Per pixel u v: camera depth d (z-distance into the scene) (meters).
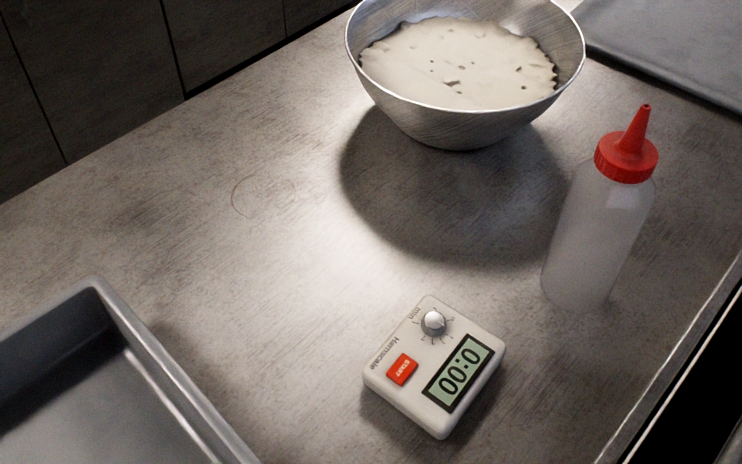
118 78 1.913
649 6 0.946
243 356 0.579
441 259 0.650
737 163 0.742
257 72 0.859
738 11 0.939
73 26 1.728
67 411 0.536
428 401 0.525
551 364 0.574
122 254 0.656
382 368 0.544
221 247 0.661
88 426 0.527
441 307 0.584
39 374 0.557
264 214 0.691
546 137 0.772
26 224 0.683
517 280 0.634
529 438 0.529
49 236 0.672
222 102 0.817
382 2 0.799
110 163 0.743
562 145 0.763
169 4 1.912
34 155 1.839
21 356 0.534
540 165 0.740
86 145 1.951
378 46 0.790
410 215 0.690
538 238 0.669
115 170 0.736
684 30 0.905
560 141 0.767
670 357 0.485
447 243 0.664
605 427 0.535
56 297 0.539
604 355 0.579
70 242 0.666
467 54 0.781
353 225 0.680
